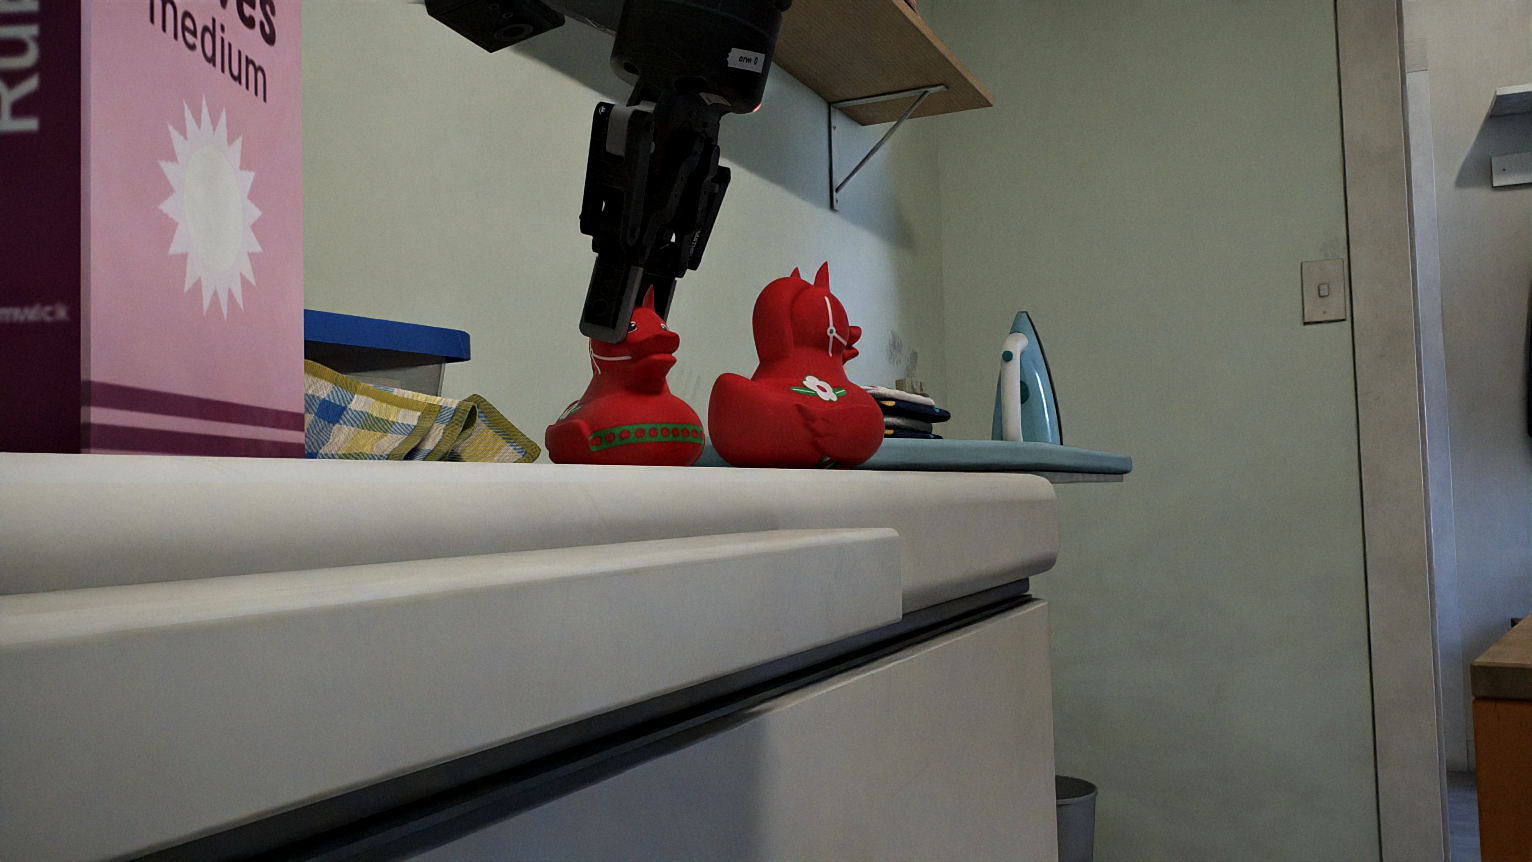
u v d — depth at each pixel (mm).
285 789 139
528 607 181
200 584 157
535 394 1349
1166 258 2553
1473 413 3732
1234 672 2472
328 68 1094
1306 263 2438
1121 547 2568
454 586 167
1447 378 3763
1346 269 2418
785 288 563
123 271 252
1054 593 2619
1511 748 553
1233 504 2484
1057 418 2152
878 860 413
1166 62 2567
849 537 299
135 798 122
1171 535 2529
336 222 1094
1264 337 2472
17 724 112
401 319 1163
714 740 313
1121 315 2585
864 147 2327
